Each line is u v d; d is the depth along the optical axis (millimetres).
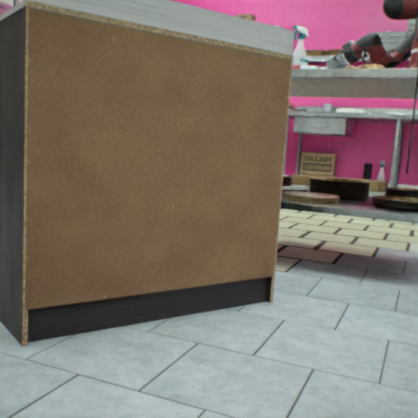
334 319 1730
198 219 1627
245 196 1725
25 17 1240
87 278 1436
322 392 1199
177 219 1581
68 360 1290
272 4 5266
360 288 2149
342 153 5144
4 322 1490
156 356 1345
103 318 1507
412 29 4487
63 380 1183
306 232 3548
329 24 5064
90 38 1339
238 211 1718
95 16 1337
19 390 1124
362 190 2632
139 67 1431
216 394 1160
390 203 2270
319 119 4540
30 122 1283
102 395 1124
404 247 3184
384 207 2299
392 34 4560
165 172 1531
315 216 4442
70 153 1354
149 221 1525
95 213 1421
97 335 1465
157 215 1537
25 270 1332
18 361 1267
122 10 1377
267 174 1768
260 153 1735
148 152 1488
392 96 2724
